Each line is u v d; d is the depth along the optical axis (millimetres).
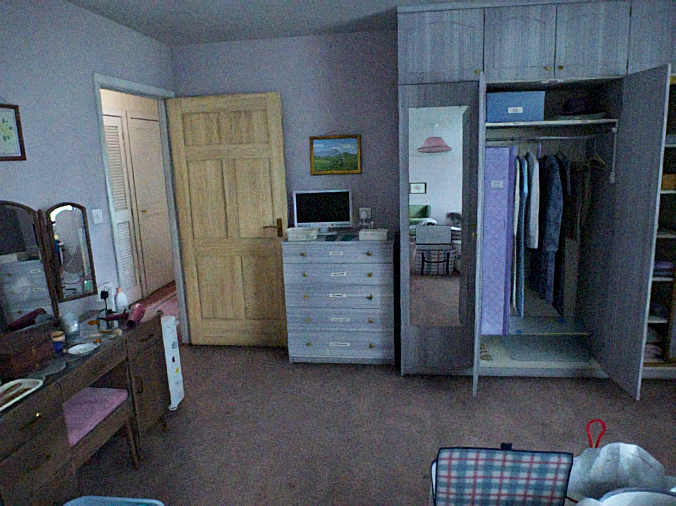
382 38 3539
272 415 2958
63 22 2558
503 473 1368
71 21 2621
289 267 3513
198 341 4094
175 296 5564
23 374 1884
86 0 2585
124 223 5200
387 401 3078
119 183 5114
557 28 2822
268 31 3434
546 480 1362
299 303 3560
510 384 3235
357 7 2935
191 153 3761
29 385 1811
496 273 3223
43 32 2414
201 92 3796
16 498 1665
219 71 3744
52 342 2051
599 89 3216
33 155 2355
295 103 3719
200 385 3378
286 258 3501
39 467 1736
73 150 2647
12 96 2222
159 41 3580
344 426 2812
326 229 3765
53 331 2324
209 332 4063
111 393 2335
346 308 3521
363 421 2858
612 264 3030
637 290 2766
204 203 3846
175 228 3943
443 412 2923
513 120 3076
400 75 2993
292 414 2962
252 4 2799
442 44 2924
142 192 5546
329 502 2196
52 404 1853
